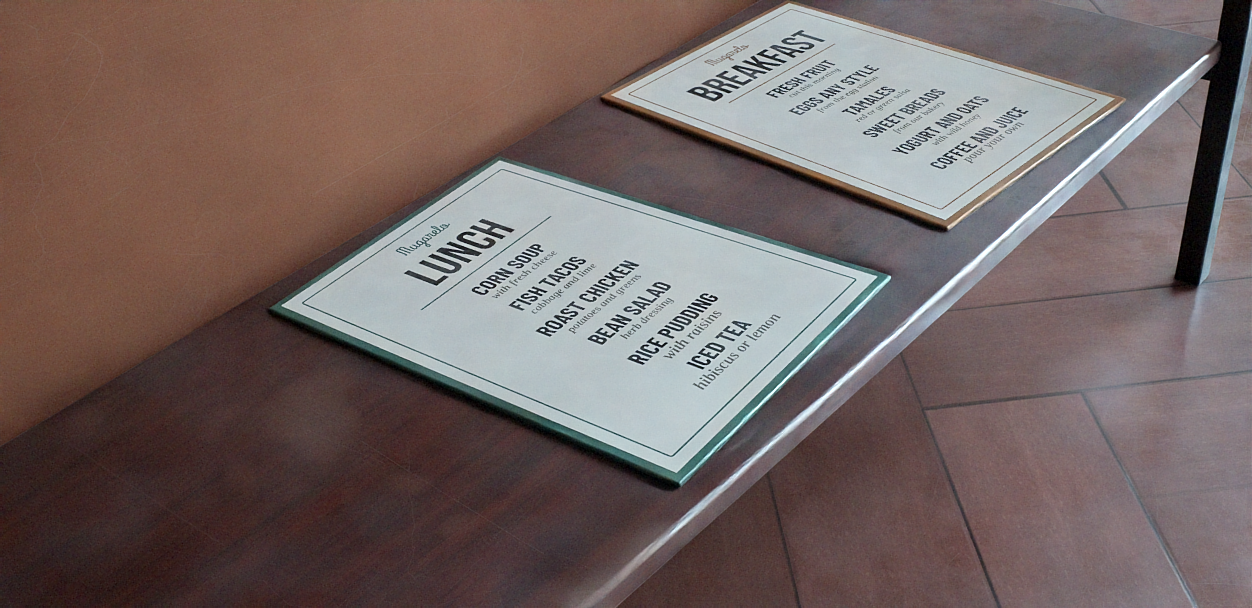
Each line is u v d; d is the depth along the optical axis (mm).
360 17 929
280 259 952
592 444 742
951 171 934
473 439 759
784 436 745
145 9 806
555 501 715
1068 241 1271
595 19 1107
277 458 759
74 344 851
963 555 973
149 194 854
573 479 727
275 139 912
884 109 1010
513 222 927
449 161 1042
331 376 815
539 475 732
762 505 1030
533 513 709
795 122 1005
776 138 989
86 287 844
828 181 937
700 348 801
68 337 846
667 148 998
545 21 1065
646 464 726
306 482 742
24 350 826
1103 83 1025
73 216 819
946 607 936
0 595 690
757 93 1046
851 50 1091
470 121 1043
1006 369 1132
